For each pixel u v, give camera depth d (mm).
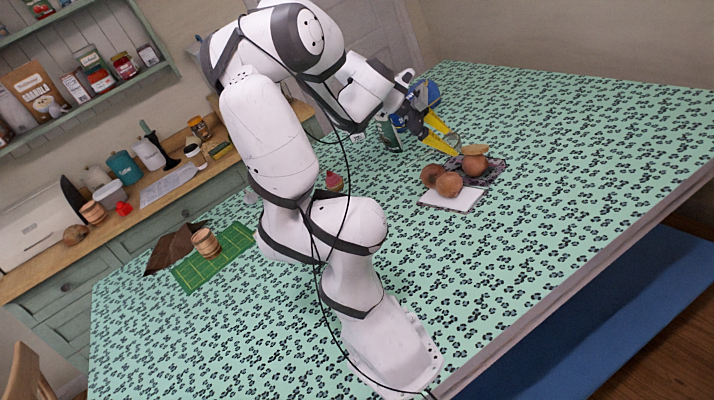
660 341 1536
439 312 1005
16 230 1905
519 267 1013
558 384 1326
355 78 1048
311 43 678
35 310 1854
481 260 1075
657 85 1336
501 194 1234
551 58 2034
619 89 1398
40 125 1935
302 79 910
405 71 1160
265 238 822
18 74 1862
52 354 2458
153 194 1943
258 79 677
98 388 1278
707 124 1127
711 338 1479
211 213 1881
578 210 1076
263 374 1070
